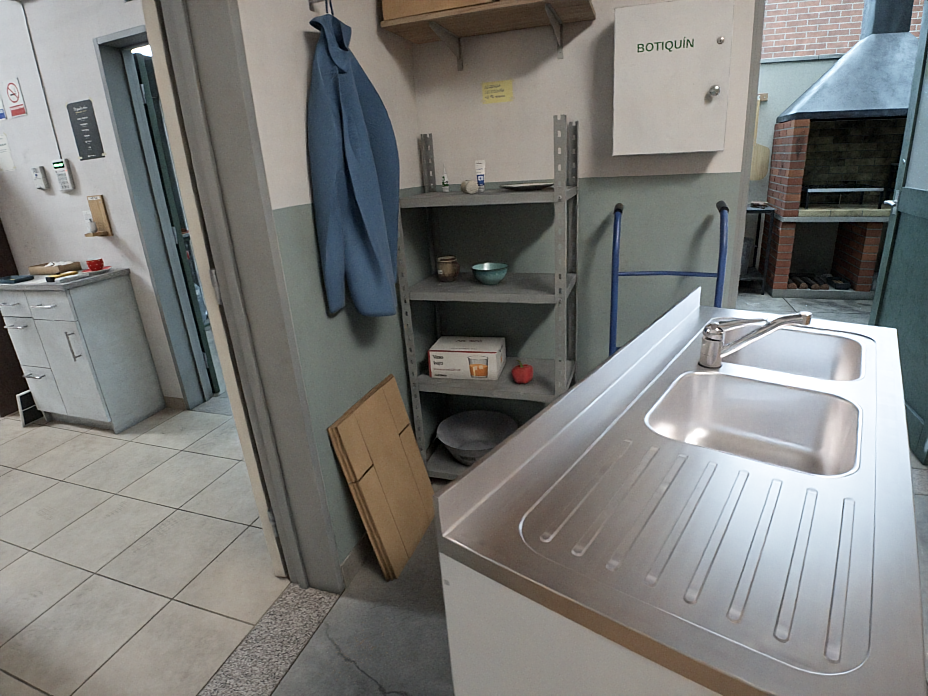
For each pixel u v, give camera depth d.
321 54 1.309
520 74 1.862
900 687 0.406
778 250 4.476
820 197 4.710
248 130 1.172
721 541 0.598
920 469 2.064
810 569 0.545
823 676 0.425
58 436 2.859
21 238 3.078
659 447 0.804
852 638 0.460
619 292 2.028
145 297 2.889
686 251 1.895
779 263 4.508
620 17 1.573
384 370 1.889
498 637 0.634
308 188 1.398
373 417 1.740
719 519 0.632
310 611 1.605
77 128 2.621
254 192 1.226
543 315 2.164
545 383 1.963
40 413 3.077
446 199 1.735
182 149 1.259
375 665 1.412
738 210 1.790
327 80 1.354
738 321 1.037
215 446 2.656
